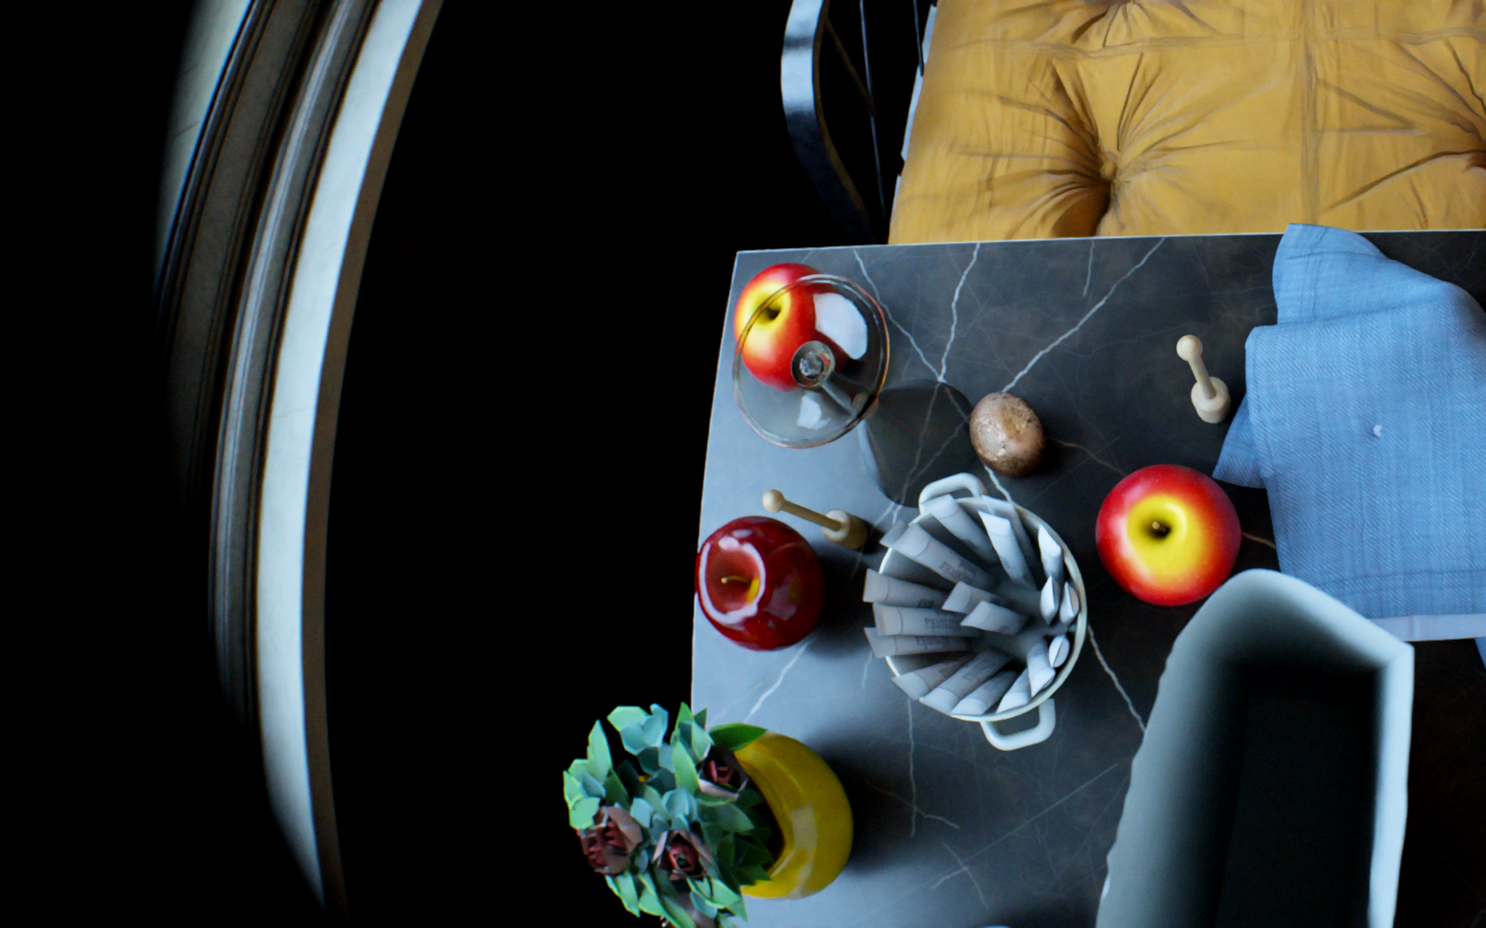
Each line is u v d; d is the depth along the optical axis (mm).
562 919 666
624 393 997
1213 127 978
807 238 1475
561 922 662
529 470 802
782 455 602
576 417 897
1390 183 938
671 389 1103
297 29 543
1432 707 547
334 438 503
